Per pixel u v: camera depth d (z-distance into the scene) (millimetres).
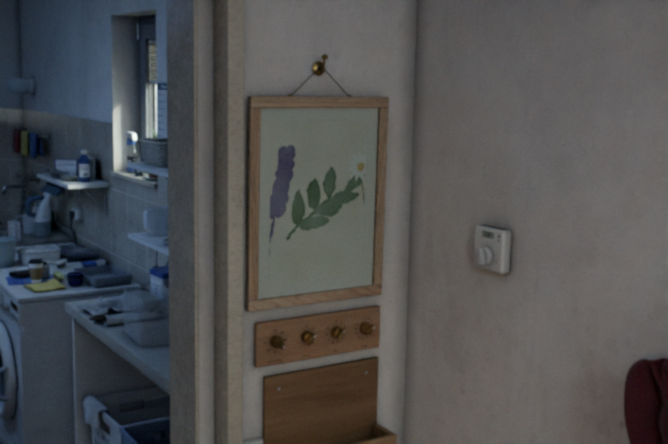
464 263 1855
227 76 1655
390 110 1932
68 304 3750
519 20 1677
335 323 1920
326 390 1934
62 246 4965
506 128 1725
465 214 1842
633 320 1502
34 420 4069
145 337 3168
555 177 1627
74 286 4170
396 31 1911
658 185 1443
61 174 4907
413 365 2026
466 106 1817
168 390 2855
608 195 1529
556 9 1598
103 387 3912
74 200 5318
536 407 1708
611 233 1529
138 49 4673
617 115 1502
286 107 1774
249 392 1847
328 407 1944
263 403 1862
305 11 1790
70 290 4116
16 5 6078
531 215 1685
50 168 5705
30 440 4073
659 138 1435
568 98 1589
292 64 1792
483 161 1786
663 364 1323
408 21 1924
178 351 1837
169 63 1776
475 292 1832
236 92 1667
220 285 1742
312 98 1801
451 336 1906
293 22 1780
